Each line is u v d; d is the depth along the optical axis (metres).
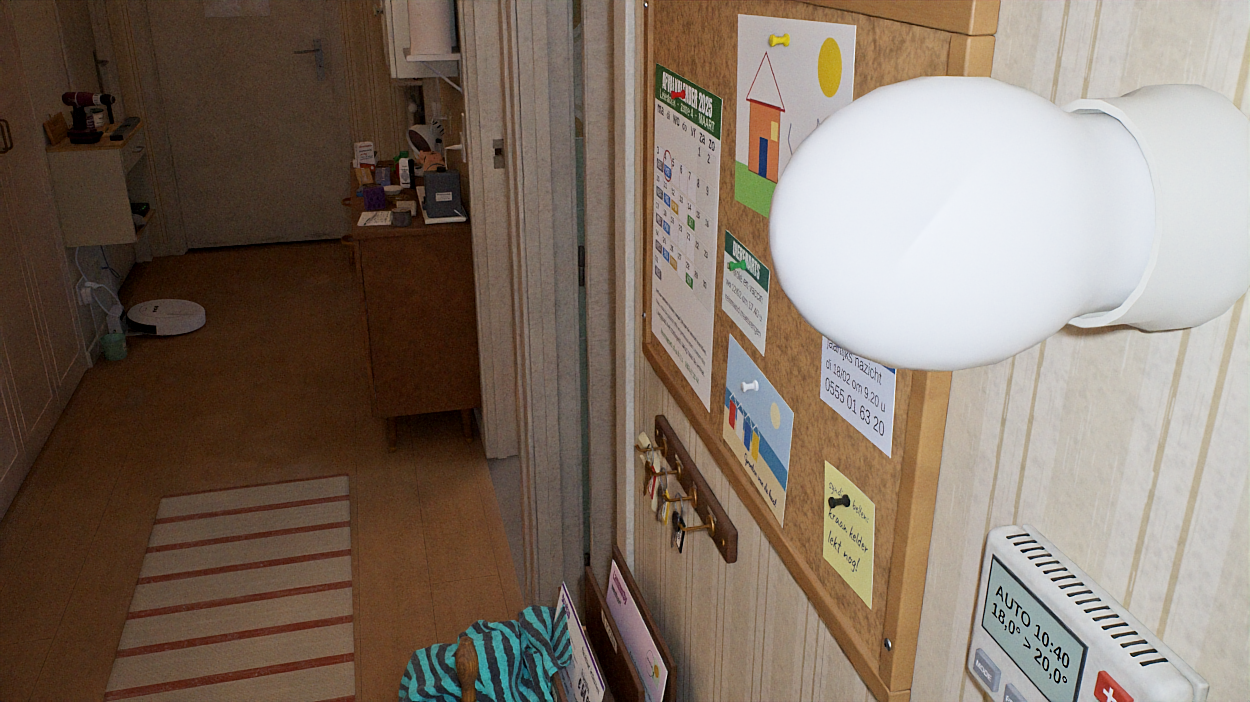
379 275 3.353
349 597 2.853
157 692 2.508
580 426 2.415
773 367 0.831
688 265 1.029
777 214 0.377
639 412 1.344
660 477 1.145
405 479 3.454
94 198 4.102
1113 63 0.439
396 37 3.268
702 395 1.022
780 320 0.807
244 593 2.871
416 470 3.509
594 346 2.279
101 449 3.652
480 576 2.949
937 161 0.340
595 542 2.471
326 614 2.784
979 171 0.339
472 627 1.389
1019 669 0.505
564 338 2.318
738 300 0.895
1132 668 0.427
